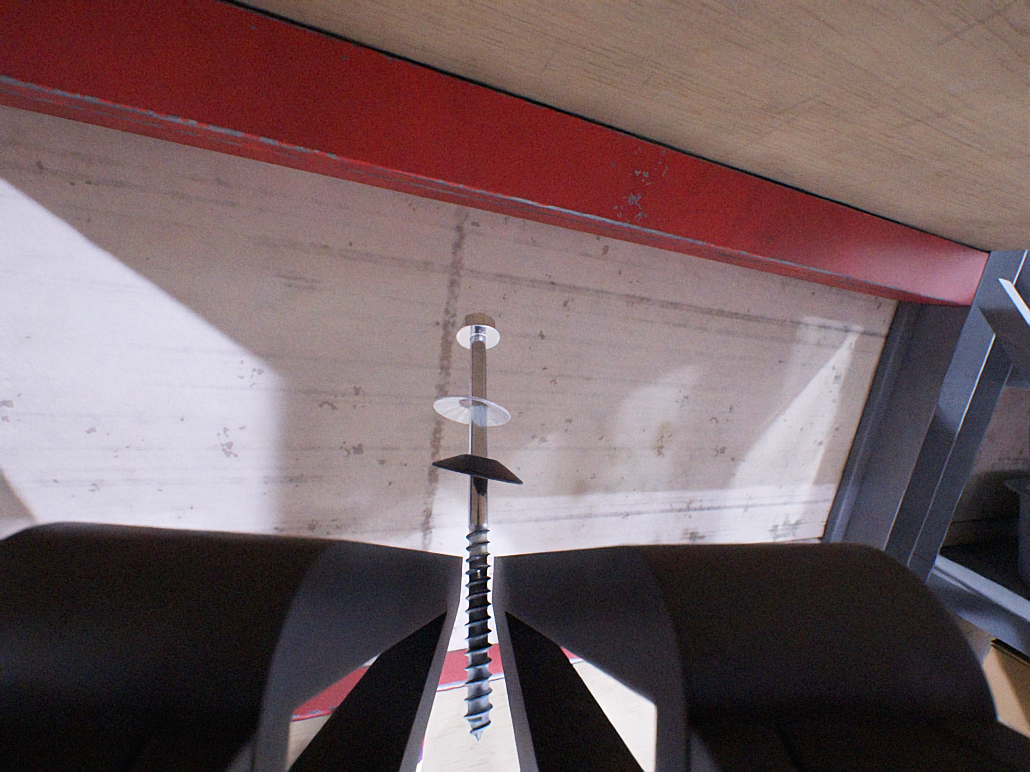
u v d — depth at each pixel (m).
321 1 0.149
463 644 0.319
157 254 0.201
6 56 0.139
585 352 0.294
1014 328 0.347
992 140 0.176
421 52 0.173
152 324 0.207
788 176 0.250
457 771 0.237
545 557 0.053
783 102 0.170
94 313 0.199
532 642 0.070
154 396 0.215
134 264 0.199
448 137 0.190
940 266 0.332
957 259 0.338
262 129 0.167
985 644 0.675
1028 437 0.553
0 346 0.190
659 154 0.228
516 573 0.069
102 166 0.187
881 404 0.408
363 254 0.232
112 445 0.214
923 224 0.304
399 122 0.182
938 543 0.467
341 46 0.169
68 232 0.189
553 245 0.267
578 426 0.307
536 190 0.210
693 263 0.307
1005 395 0.506
